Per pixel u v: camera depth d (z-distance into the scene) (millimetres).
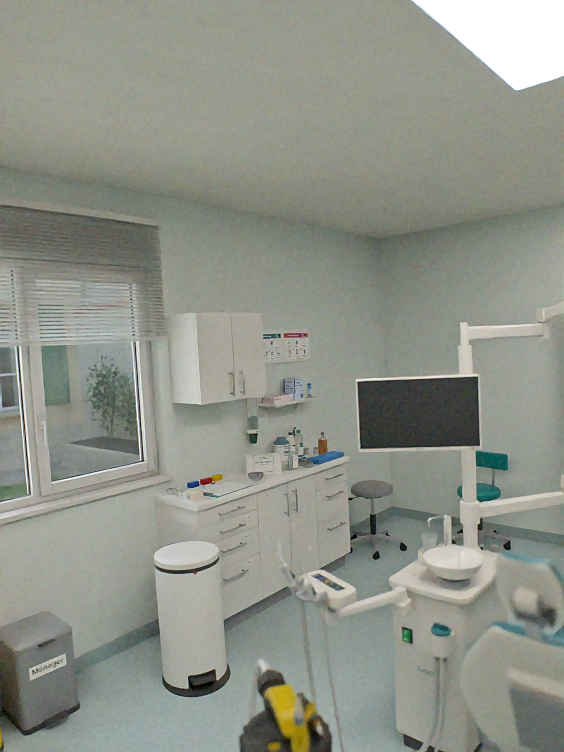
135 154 2741
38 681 2583
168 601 2836
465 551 2345
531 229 4492
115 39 1706
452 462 5121
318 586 2067
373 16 1660
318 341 4704
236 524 3442
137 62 1856
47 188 2954
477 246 4803
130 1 1519
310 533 3984
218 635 2920
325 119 2440
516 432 4708
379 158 3011
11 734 2555
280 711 1554
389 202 4005
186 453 3658
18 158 2682
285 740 1542
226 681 2912
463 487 2529
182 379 3478
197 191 3462
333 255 4865
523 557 1338
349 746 2387
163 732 2539
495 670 1540
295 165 3060
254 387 3719
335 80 2072
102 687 2914
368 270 5279
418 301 5221
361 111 2371
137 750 2425
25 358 2944
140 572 3388
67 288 3000
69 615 3040
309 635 3354
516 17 1618
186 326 3411
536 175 3469
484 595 2274
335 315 4884
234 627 3500
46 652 2612
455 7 1558
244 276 4056
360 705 2664
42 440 2990
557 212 4349
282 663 3067
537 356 4544
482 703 1653
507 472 4785
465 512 2514
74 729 2581
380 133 2640
